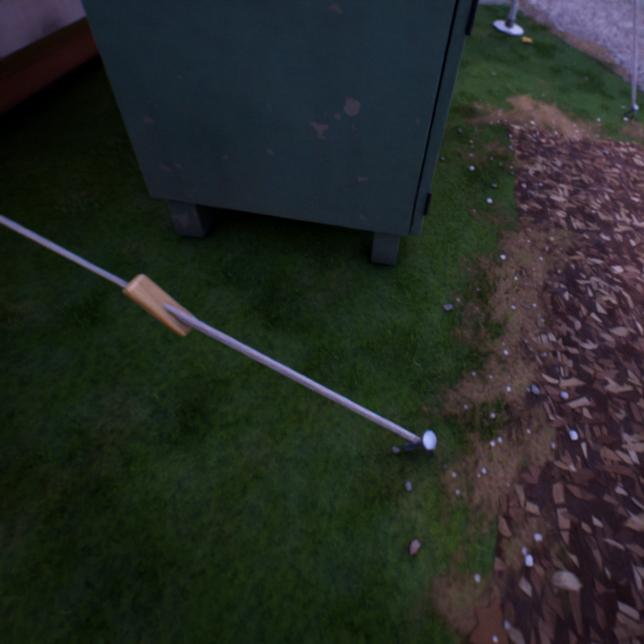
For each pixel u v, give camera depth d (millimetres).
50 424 486
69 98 903
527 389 648
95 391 520
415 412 588
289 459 514
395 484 520
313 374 595
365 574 453
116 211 720
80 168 771
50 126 831
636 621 475
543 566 492
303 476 505
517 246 876
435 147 580
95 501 447
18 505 431
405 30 471
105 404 513
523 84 1494
